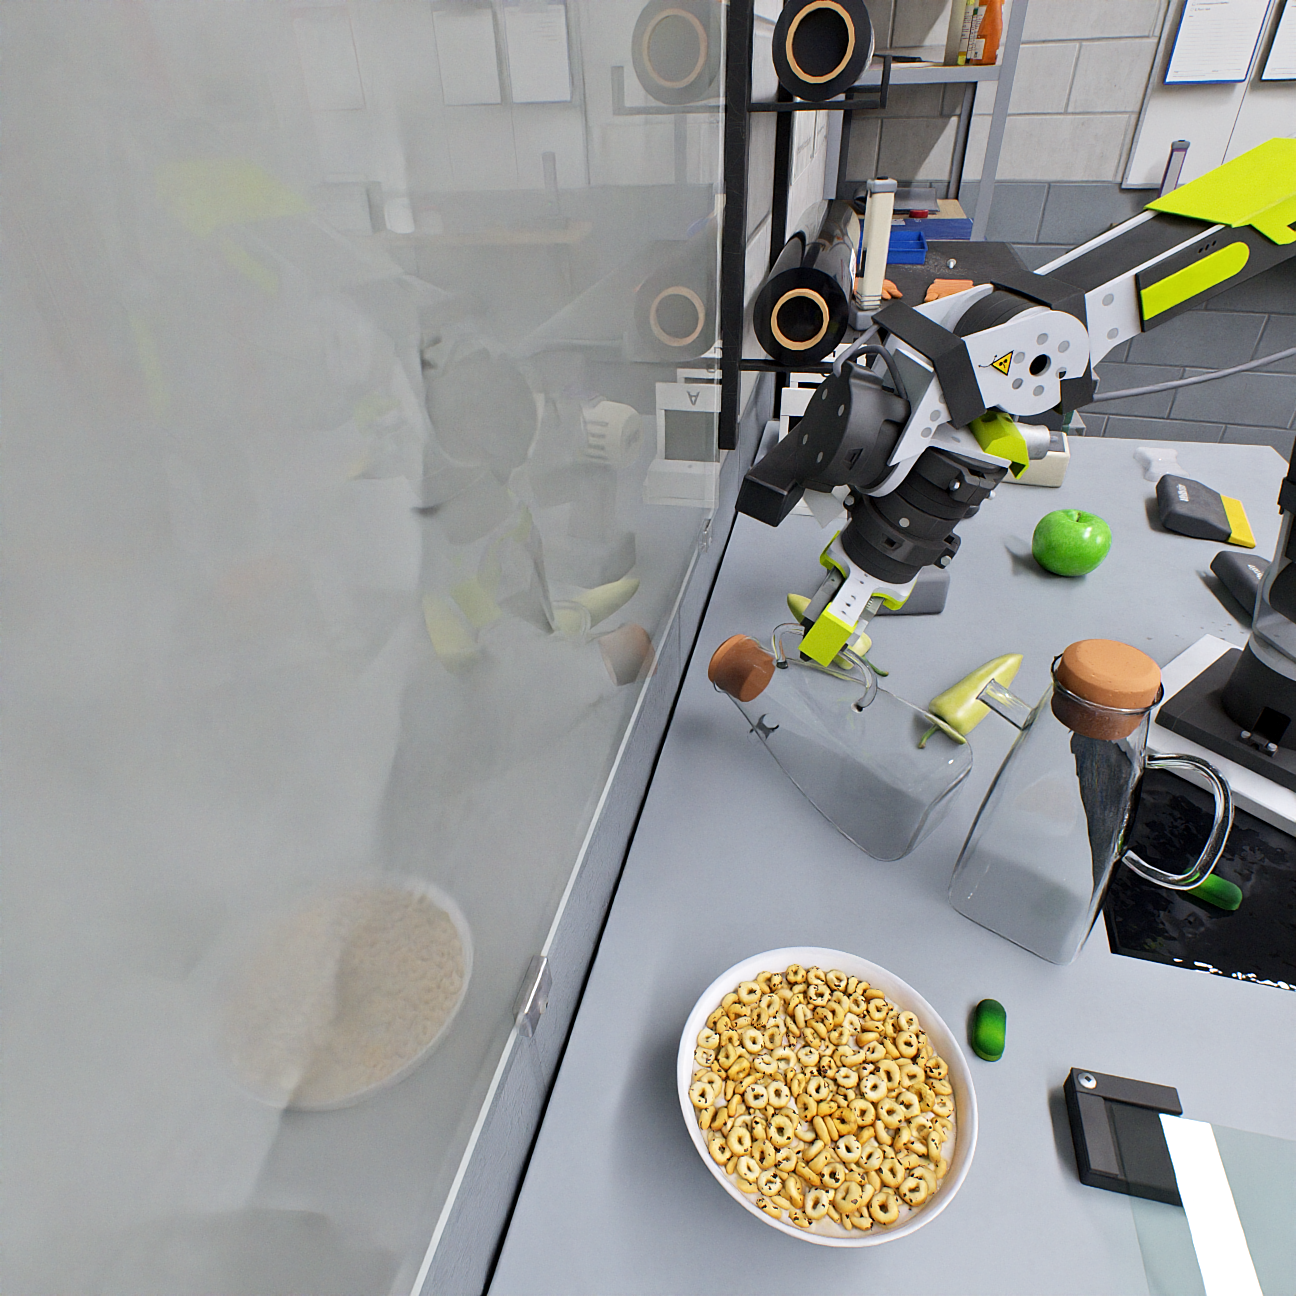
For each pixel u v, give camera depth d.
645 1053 0.494
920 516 0.496
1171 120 2.709
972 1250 0.407
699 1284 0.400
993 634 0.842
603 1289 0.399
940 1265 0.403
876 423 0.449
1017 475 0.486
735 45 0.676
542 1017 0.461
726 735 0.727
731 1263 0.406
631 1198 0.431
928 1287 0.396
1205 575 0.923
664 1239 0.415
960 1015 0.508
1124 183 2.838
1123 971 0.529
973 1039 0.489
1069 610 0.874
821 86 0.682
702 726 0.738
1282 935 0.546
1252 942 0.543
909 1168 0.389
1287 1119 0.453
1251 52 2.516
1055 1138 0.448
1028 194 2.966
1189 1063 0.479
